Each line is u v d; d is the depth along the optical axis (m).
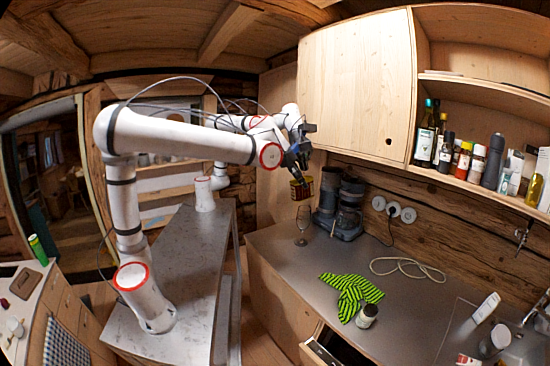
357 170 1.014
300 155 0.740
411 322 0.415
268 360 0.887
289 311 0.711
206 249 0.778
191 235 0.866
